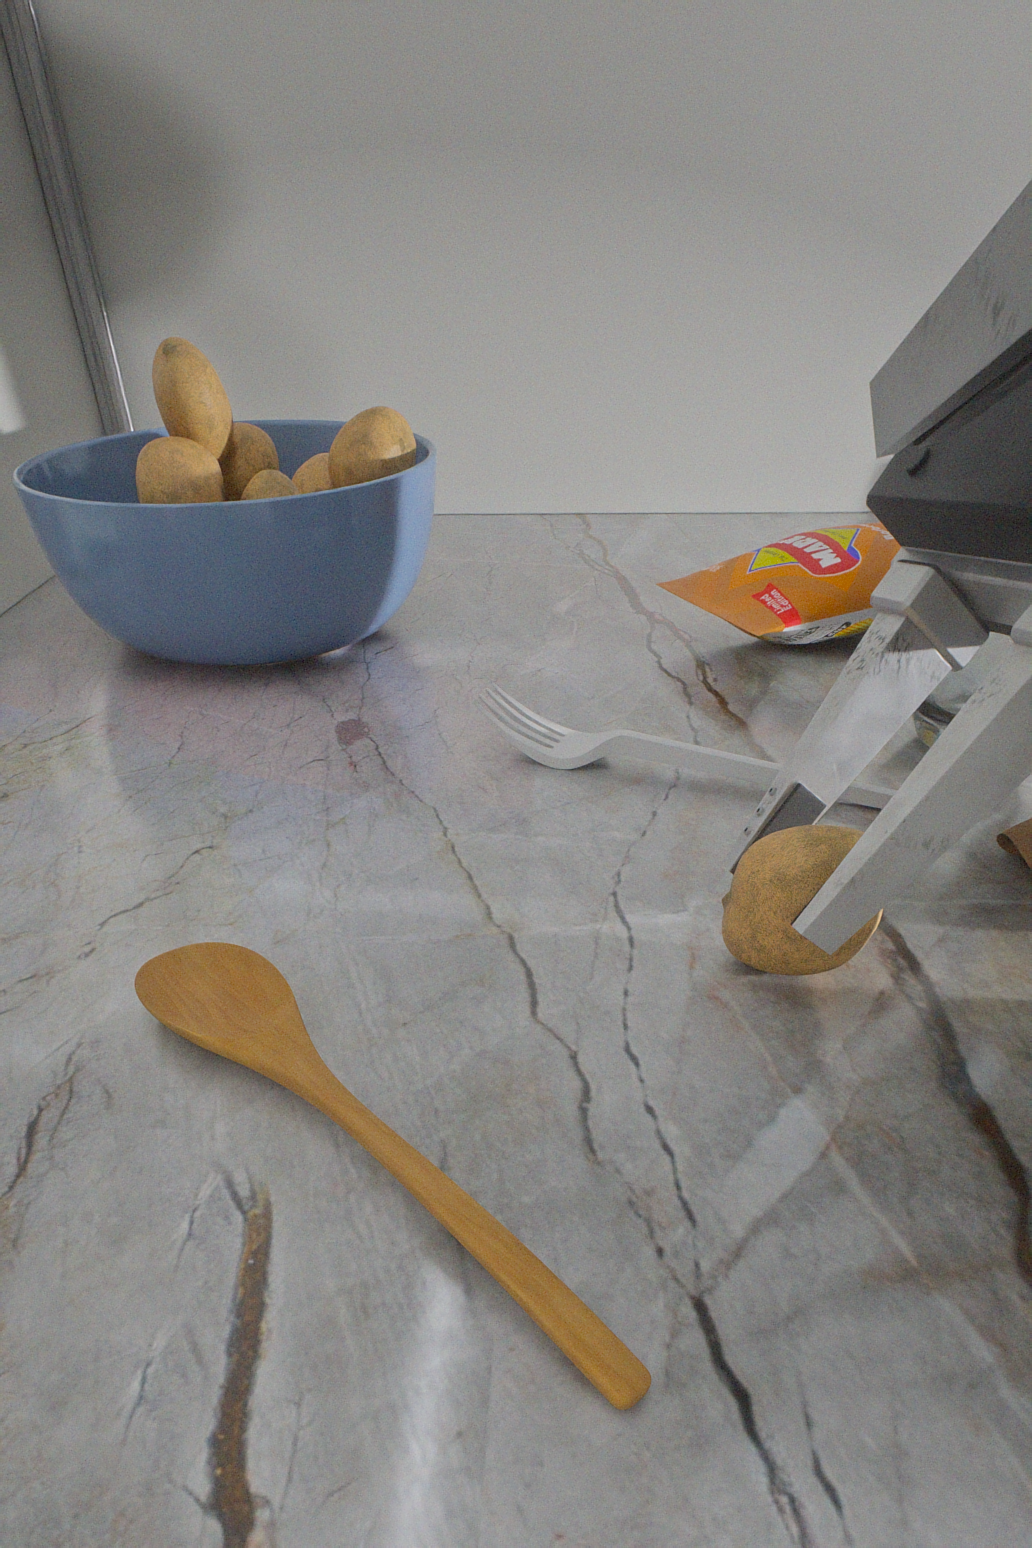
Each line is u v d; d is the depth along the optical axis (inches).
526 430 25.35
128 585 16.31
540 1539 6.51
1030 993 10.66
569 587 21.94
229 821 14.15
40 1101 9.84
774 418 24.57
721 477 25.74
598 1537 6.51
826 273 22.24
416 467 16.55
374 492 15.91
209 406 17.34
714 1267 8.10
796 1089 9.65
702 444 25.19
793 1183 8.75
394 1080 9.92
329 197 22.09
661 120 20.55
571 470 25.98
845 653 18.42
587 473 26.00
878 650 9.34
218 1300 8.00
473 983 11.09
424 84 20.49
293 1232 8.50
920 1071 9.79
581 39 19.74
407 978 11.20
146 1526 6.65
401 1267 8.19
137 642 17.81
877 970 11.05
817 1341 7.55
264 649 17.51
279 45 20.26
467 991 10.98
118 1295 8.06
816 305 22.71
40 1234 8.57
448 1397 7.29
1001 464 7.63
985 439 7.88
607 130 20.75
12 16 19.99
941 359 6.67
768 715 16.39
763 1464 6.84
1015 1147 8.99
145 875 13.08
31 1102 9.83
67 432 23.92
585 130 20.79
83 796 14.88
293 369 24.81
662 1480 6.78
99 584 16.61
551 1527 6.56
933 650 9.37
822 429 24.65
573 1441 7.01
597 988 10.95
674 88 20.16
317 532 15.76
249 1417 7.22
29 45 20.20
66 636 20.43
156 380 17.23
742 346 23.47
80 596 17.39
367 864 13.13
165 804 14.61
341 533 16.00
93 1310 7.96
